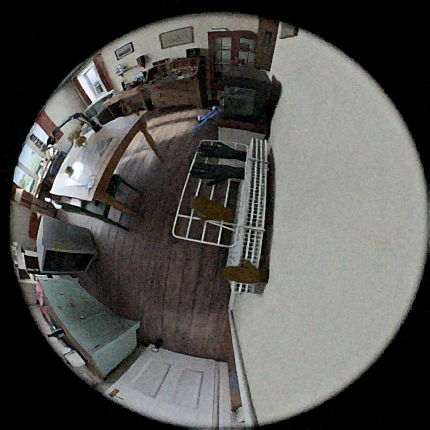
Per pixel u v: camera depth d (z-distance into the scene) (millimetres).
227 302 1079
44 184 840
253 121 657
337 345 63
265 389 105
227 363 854
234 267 439
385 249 56
